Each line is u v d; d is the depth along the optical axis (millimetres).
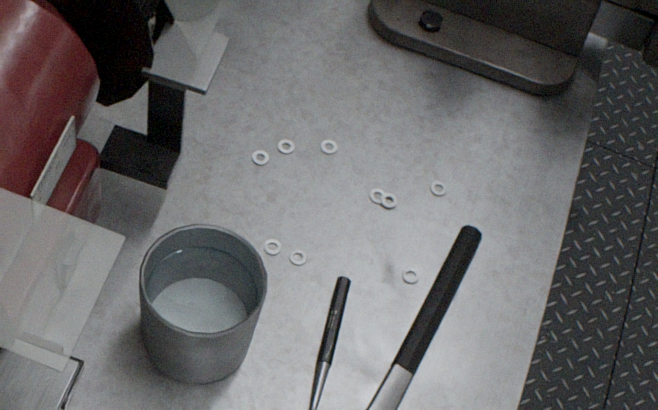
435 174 895
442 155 902
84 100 758
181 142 832
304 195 891
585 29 886
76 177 821
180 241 806
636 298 1828
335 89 929
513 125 911
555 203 882
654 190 1907
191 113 924
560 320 1818
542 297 851
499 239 871
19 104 711
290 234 879
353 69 936
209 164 905
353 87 929
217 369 817
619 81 1998
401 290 857
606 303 1826
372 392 828
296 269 867
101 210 892
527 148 903
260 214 886
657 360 1784
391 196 885
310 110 922
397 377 814
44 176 725
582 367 1785
